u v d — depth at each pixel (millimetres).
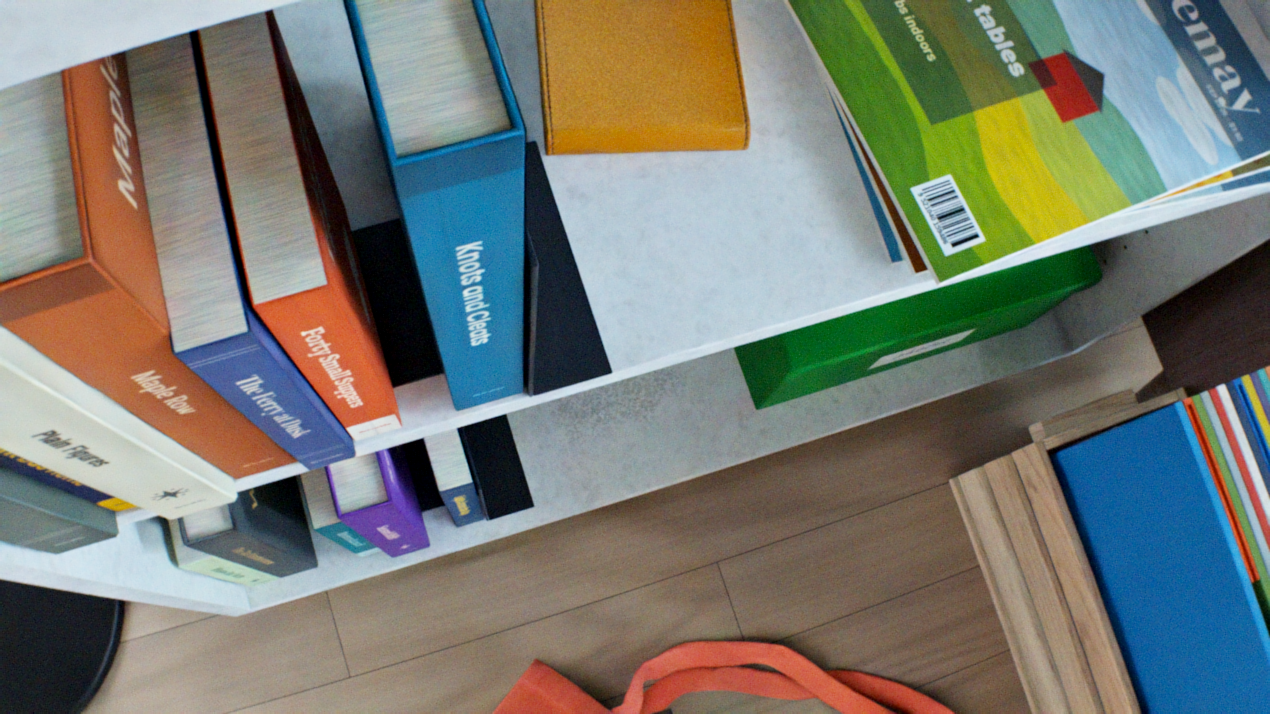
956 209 486
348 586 845
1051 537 771
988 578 896
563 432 819
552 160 486
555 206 478
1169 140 513
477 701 831
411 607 846
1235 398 621
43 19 117
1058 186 496
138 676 805
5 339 225
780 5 525
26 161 218
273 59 289
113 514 417
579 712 825
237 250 278
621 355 464
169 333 264
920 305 738
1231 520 598
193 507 415
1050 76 514
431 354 453
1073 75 517
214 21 131
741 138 482
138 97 281
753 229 487
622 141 475
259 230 274
